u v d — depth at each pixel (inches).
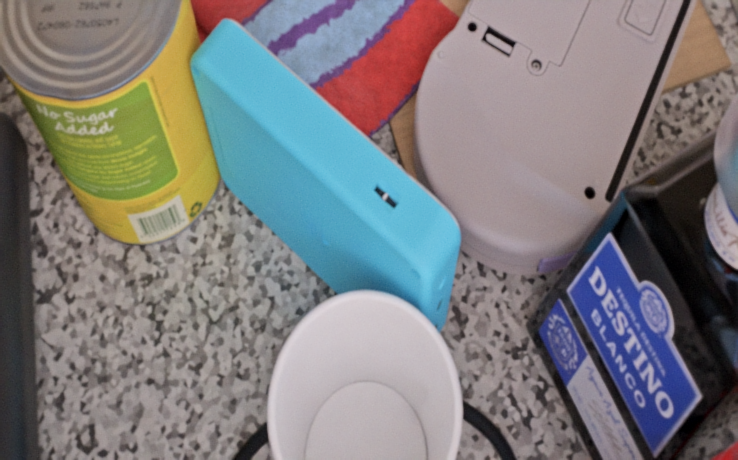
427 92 14.99
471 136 14.64
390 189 11.69
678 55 16.44
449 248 11.57
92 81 11.71
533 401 14.15
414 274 11.55
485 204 14.19
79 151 12.69
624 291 10.92
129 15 12.08
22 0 12.19
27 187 14.87
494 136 14.47
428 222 11.47
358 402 13.91
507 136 14.46
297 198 13.01
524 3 15.47
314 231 13.43
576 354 12.83
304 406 13.12
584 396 13.04
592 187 14.12
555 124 14.55
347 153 11.85
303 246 14.37
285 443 11.86
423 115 14.82
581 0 15.50
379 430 13.75
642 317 10.70
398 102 15.95
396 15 16.66
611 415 12.39
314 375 12.95
